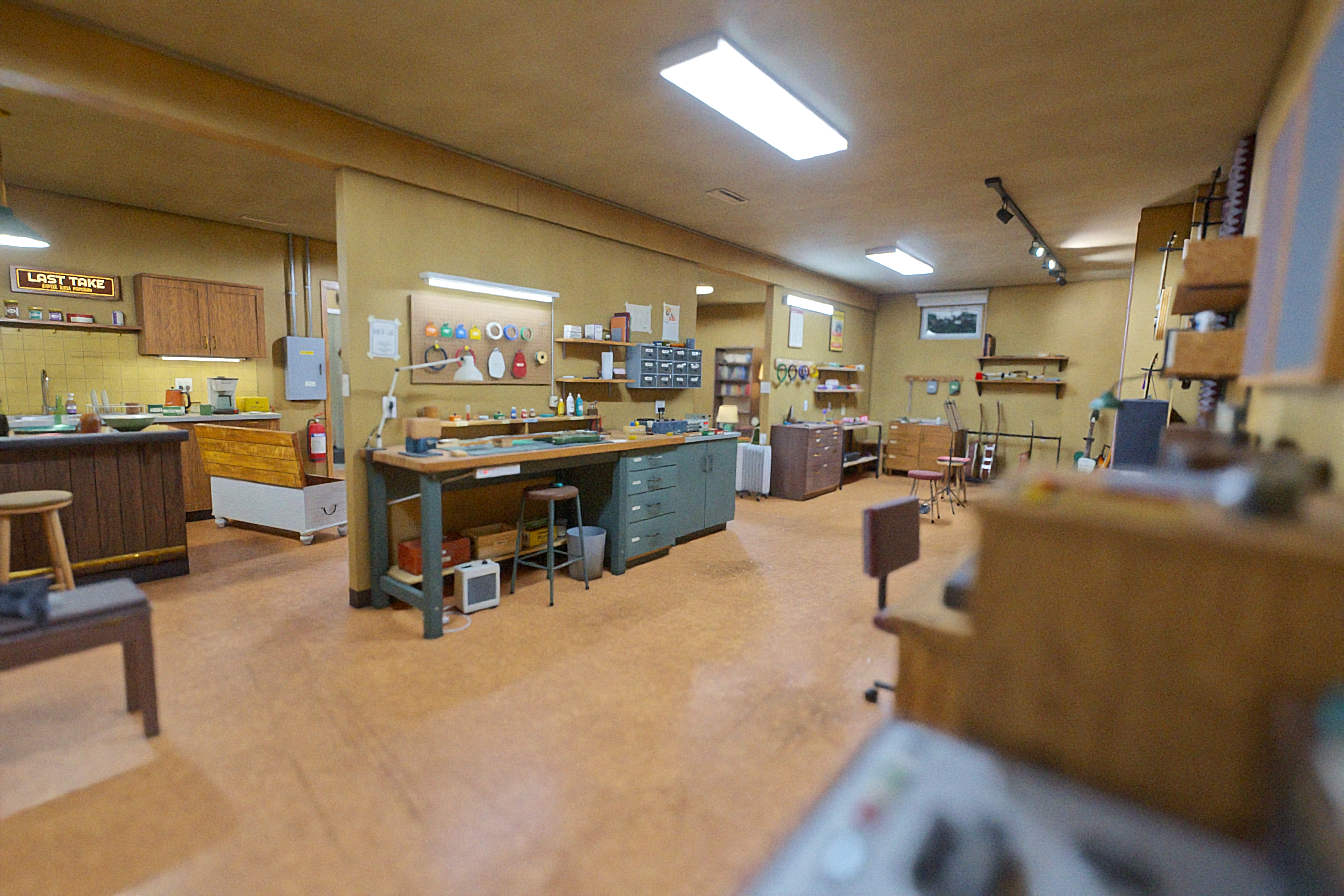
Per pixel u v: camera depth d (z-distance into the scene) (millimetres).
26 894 1488
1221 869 670
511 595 3564
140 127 3270
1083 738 818
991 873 612
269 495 4539
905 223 4811
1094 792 786
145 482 3577
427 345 3453
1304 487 774
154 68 2423
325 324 6133
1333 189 1073
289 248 5791
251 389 5689
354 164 3042
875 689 2477
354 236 3111
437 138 3310
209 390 5171
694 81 2468
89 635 1966
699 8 2077
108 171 4046
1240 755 717
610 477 4048
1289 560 676
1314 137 1283
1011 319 7681
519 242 3900
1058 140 3107
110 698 2361
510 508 4040
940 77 2500
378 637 2960
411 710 2336
